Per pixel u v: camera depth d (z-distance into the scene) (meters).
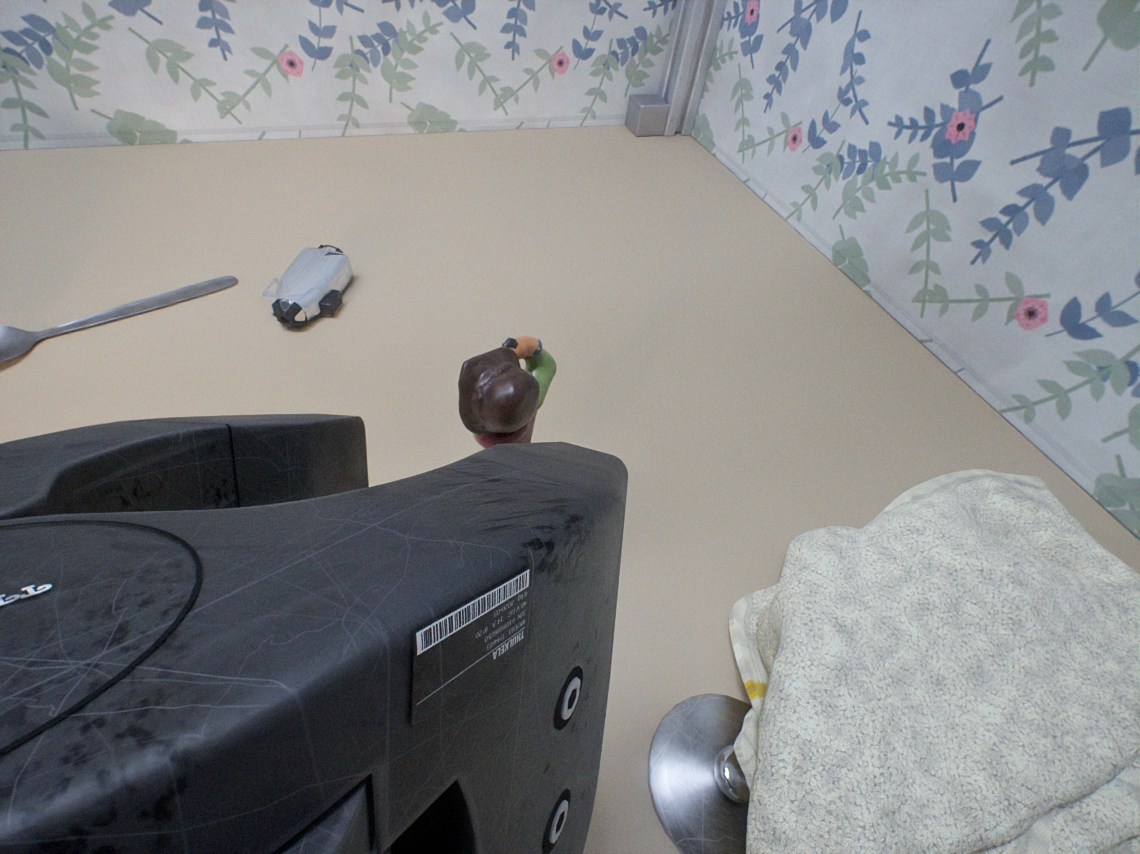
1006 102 0.362
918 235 0.437
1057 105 0.337
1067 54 0.328
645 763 0.235
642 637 0.270
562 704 0.071
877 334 0.455
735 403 0.384
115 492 0.077
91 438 0.080
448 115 0.606
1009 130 0.364
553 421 0.355
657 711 0.249
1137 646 0.240
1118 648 0.238
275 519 0.058
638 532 0.308
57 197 0.457
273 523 0.057
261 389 0.347
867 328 0.459
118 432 0.084
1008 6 0.350
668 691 0.255
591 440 0.348
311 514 0.059
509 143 0.617
